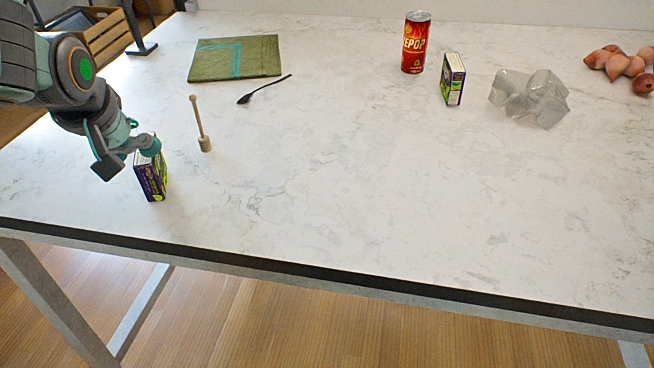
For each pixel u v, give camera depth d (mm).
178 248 590
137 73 970
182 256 602
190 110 842
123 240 607
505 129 760
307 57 1005
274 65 969
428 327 1355
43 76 372
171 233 598
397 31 1103
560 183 650
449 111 810
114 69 989
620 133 741
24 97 343
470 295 520
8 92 325
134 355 1315
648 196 623
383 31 1105
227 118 816
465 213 609
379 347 1310
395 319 1379
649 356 1263
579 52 980
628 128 751
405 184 659
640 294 501
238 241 583
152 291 1229
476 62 958
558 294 505
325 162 706
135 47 1050
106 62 2884
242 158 721
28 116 2392
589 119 776
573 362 1257
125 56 1040
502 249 558
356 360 1281
